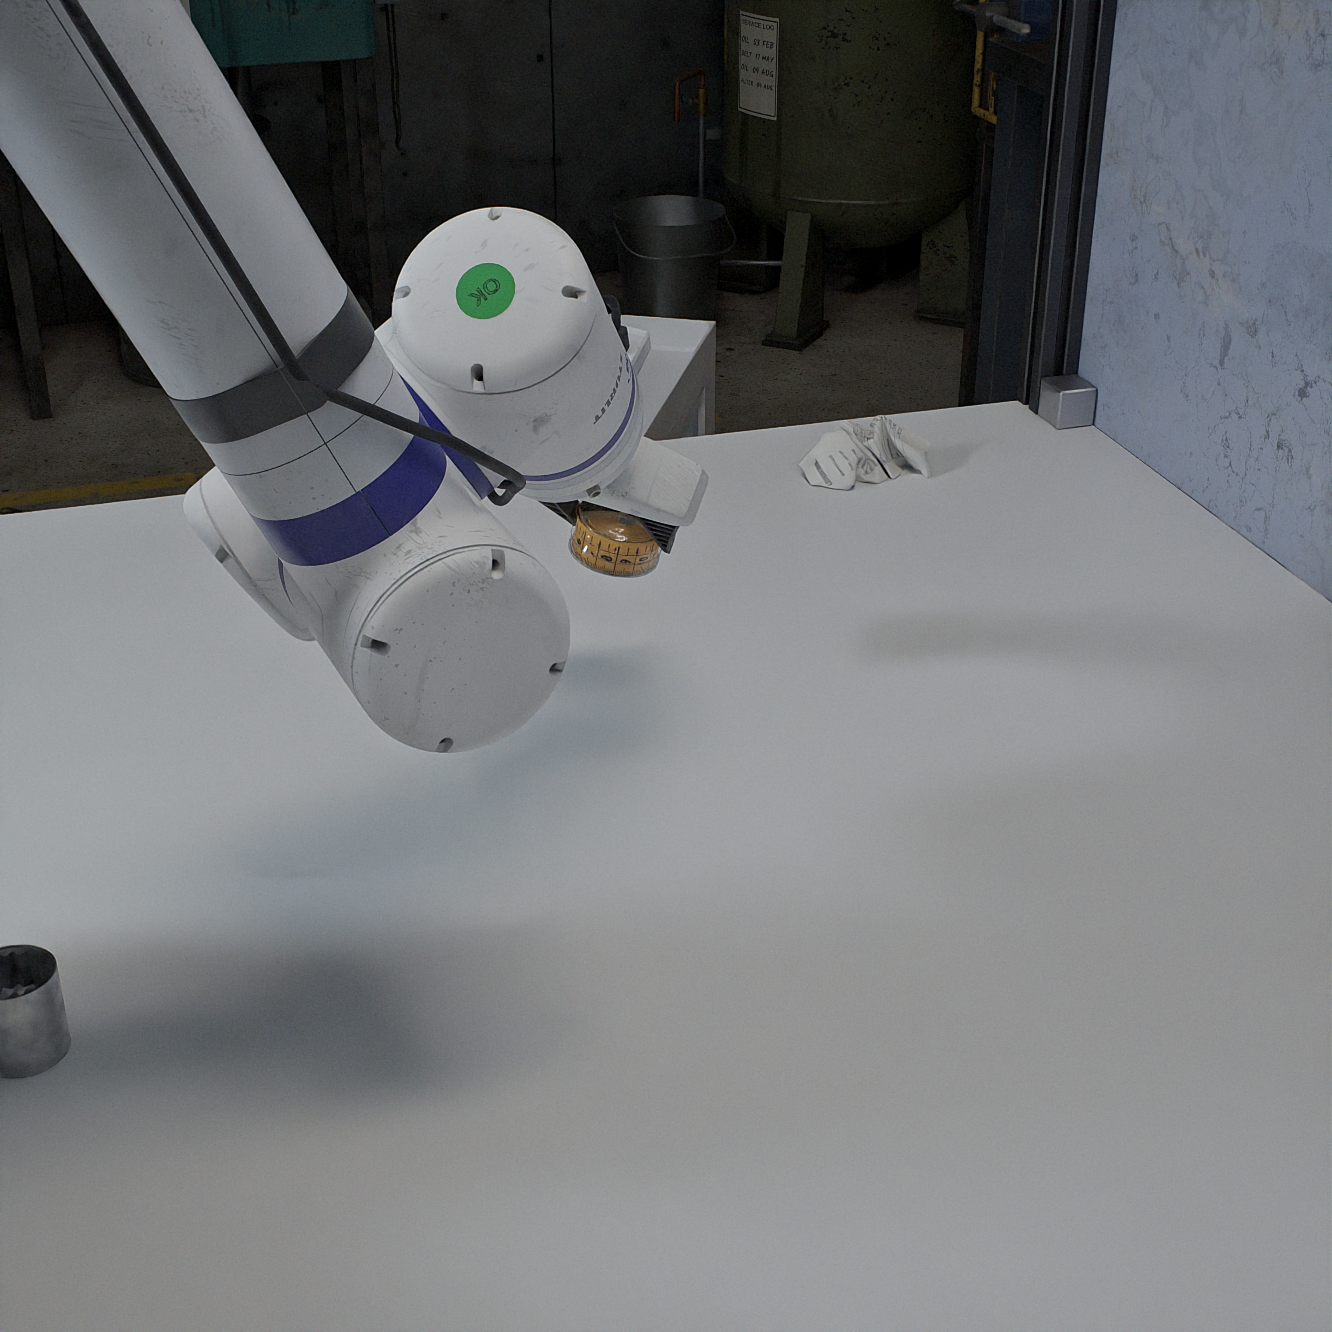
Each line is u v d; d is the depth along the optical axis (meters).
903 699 1.310
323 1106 0.954
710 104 4.923
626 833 1.167
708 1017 1.014
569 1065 0.981
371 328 0.808
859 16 4.204
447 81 4.697
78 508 1.591
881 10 4.198
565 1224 0.884
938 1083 0.968
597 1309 0.840
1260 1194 0.900
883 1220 0.886
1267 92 1.426
